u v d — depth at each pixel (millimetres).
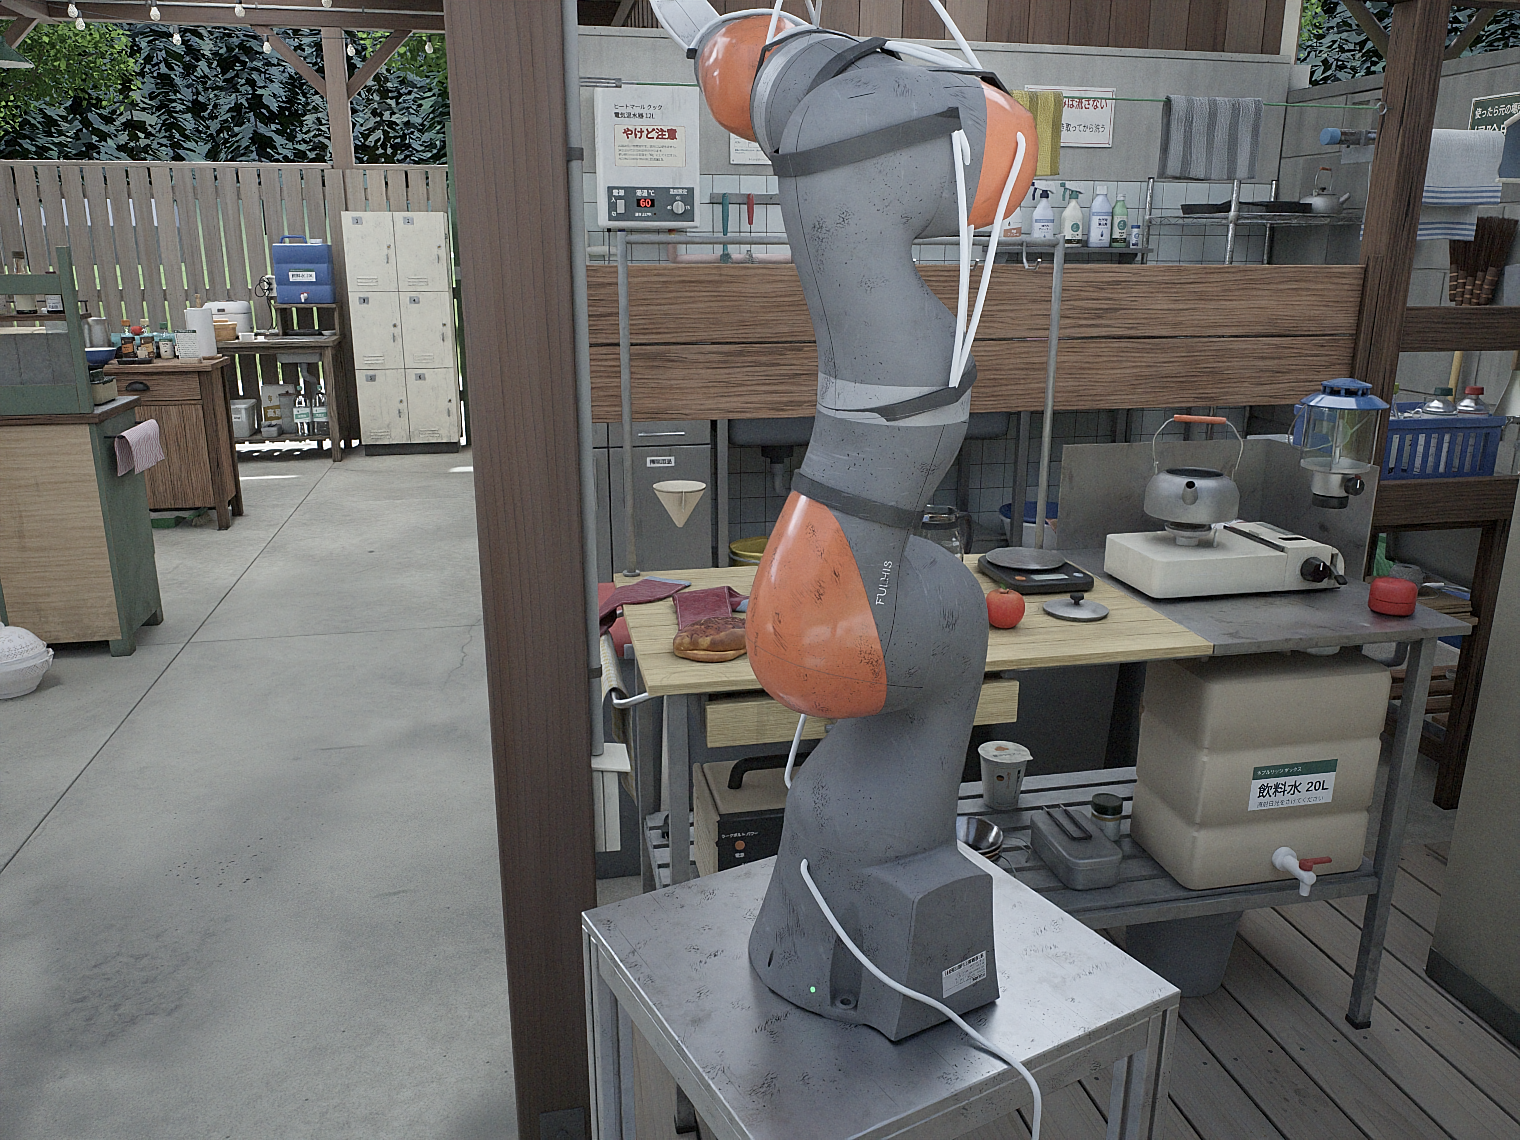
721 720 1523
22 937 2216
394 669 3633
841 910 1078
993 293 2091
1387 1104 1780
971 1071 1012
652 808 2068
